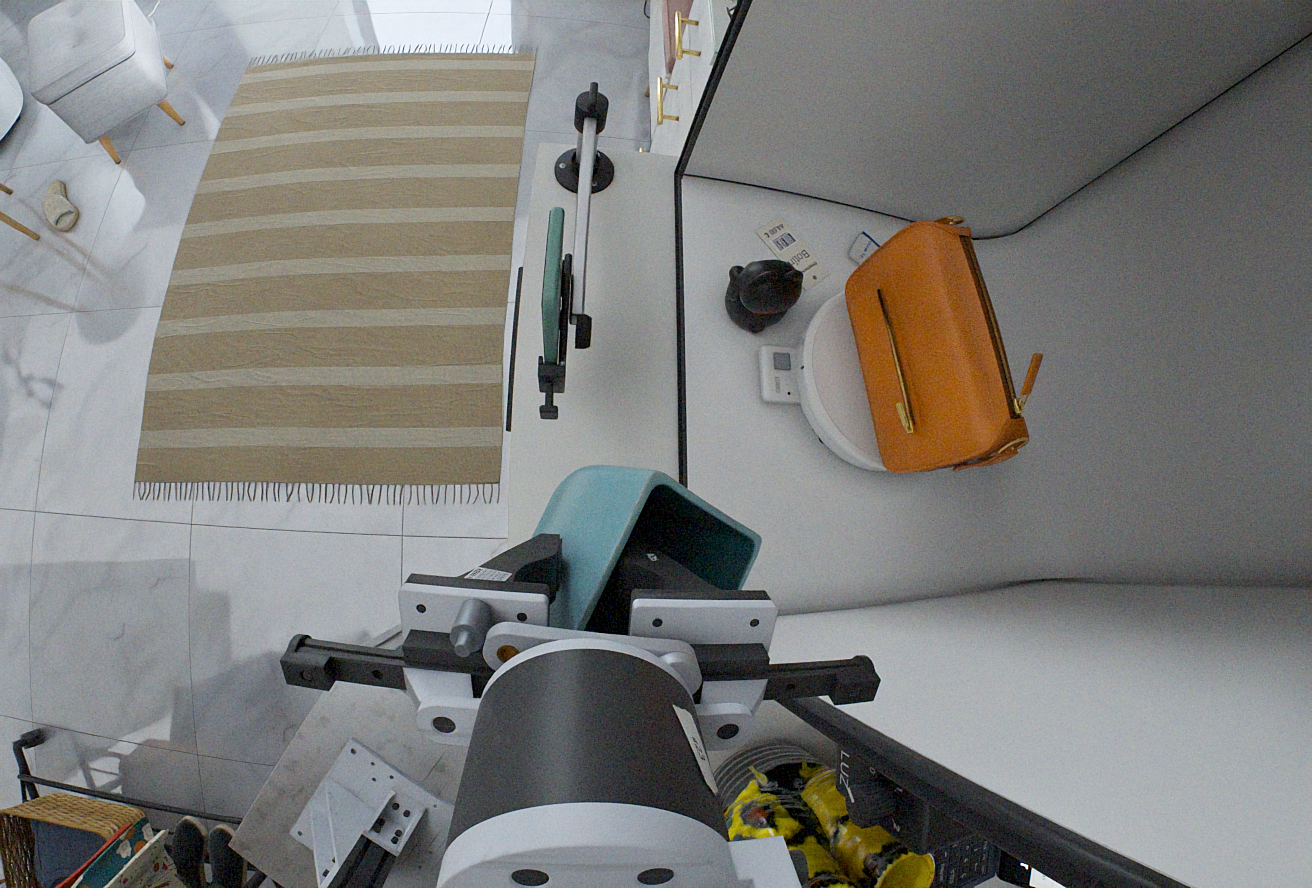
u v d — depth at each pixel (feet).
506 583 0.458
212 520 3.299
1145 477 1.410
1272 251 0.925
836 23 1.075
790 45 1.164
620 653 0.359
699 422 1.618
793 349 1.677
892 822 0.515
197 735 2.949
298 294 3.737
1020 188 1.662
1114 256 1.494
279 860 1.816
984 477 1.853
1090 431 1.653
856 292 1.588
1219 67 0.881
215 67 3.812
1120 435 1.518
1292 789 0.231
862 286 1.557
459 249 4.128
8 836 1.739
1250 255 0.993
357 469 3.655
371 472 3.679
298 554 3.448
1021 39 1.013
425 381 3.891
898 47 1.126
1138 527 1.427
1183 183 1.172
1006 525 1.837
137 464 3.160
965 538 1.785
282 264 3.731
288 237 3.778
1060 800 0.336
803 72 1.259
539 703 0.301
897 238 1.344
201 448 3.344
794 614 1.586
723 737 0.402
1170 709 0.448
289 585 3.389
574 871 0.207
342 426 3.677
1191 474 1.235
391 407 3.795
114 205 3.362
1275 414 0.960
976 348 1.195
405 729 2.129
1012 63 1.101
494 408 3.985
